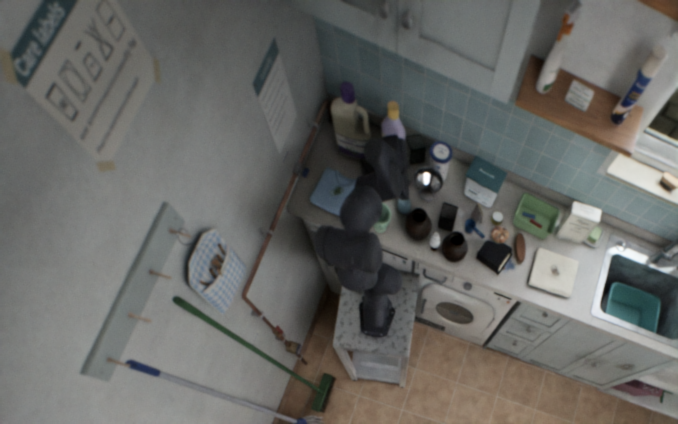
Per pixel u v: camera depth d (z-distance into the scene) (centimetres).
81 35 66.1
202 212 109.6
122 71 74.8
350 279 112.3
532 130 148.9
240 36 102.4
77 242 77.0
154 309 103.3
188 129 95.3
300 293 201.4
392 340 171.0
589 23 112.0
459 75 109.9
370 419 240.2
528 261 172.7
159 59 81.8
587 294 176.1
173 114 89.6
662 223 173.7
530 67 123.1
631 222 178.5
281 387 218.4
